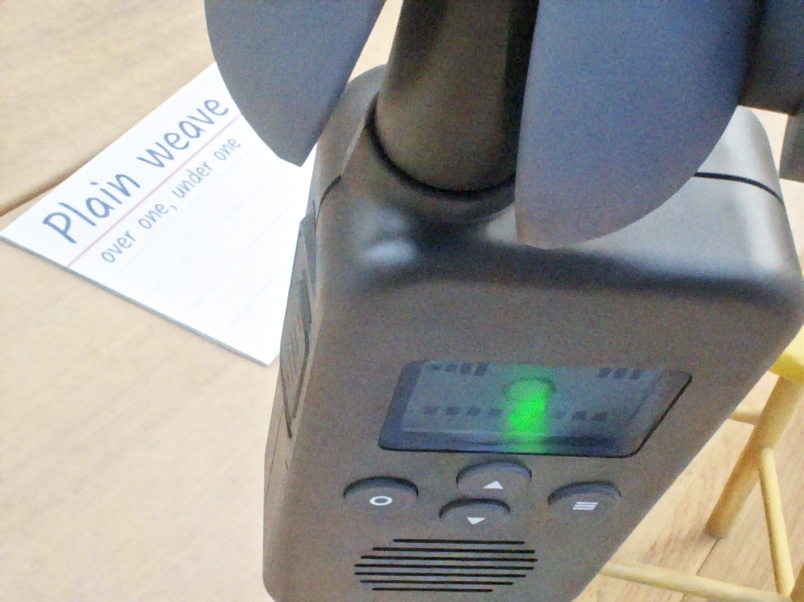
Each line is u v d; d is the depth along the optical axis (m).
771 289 0.114
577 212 0.085
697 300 0.113
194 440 0.278
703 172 0.118
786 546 1.101
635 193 0.085
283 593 0.174
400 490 0.144
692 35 0.077
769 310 0.115
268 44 0.081
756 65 0.085
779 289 0.114
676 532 1.298
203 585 0.251
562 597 0.181
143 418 0.280
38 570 0.246
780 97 0.087
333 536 0.157
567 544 0.163
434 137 0.102
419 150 0.104
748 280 0.113
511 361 0.121
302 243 0.126
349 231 0.112
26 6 0.391
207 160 0.352
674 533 1.296
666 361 0.123
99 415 0.278
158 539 0.257
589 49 0.075
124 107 0.364
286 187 0.351
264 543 0.175
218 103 0.373
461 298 0.111
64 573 0.247
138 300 0.305
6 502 0.256
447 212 0.108
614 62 0.076
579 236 0.089
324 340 0.118
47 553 0.249
